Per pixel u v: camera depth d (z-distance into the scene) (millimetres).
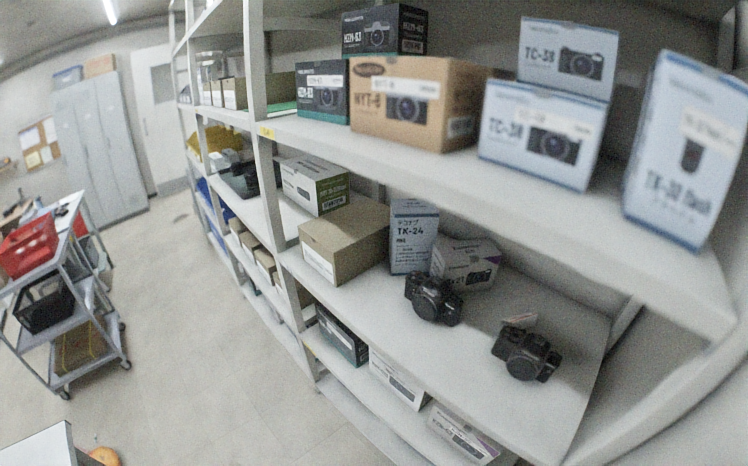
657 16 284
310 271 737
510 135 328
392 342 557
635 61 366
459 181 299
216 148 1562
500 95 315
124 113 2214
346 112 512
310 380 1329
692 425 131
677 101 160
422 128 381
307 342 965
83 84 1612
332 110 536
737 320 106
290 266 751
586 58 291
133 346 1284
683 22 248
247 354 1419
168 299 1686
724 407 98
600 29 257
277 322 1506
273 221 747
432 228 669
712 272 160
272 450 975
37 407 597
